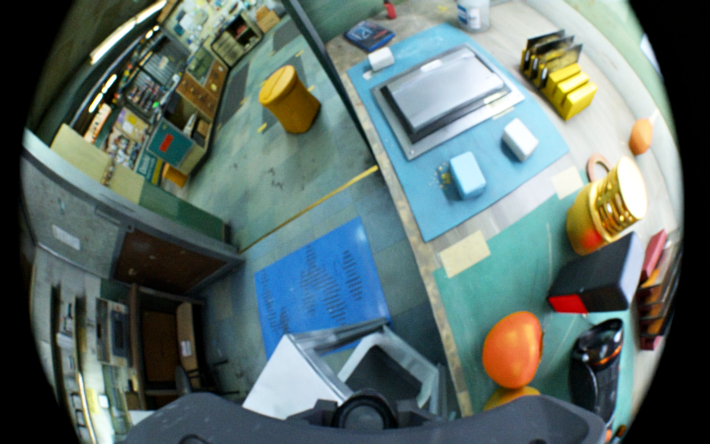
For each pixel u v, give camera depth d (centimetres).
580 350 10.8
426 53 36.9
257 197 167.0
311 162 151.0
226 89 315.5
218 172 216.9
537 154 22.5
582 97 16.1
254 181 175.7
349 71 44.6
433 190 28.6
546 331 16.4
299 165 155.6
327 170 142.2
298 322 117.6
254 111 221.0
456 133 28.8
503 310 20.3
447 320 23.2
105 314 70.0
